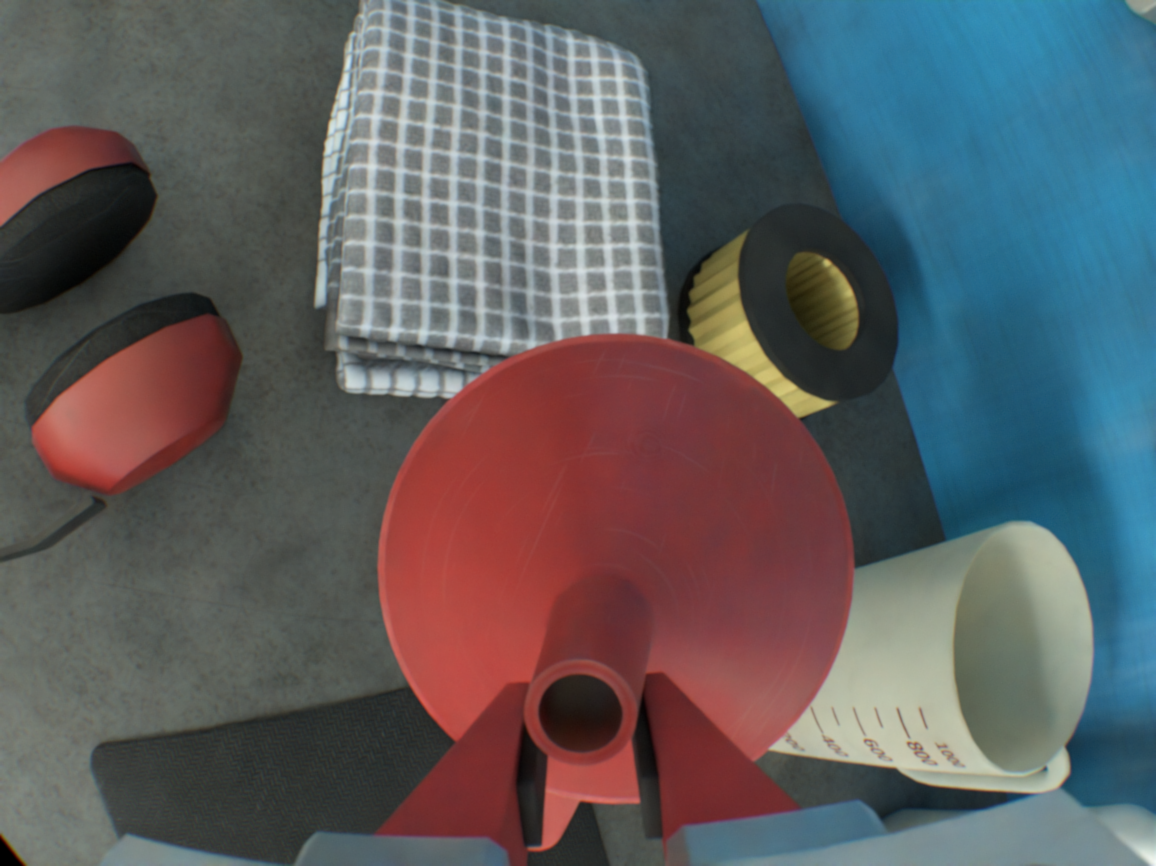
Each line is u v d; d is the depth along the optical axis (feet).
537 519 0.526
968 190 1.621
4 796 0.748
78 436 0.835
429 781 0.276
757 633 0.556
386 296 1.097
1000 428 1.629
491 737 0.320
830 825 0.212
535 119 1.270
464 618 0.554
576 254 1.250
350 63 1.274
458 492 0.606
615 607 0.393
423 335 1.119
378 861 0.202
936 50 1.624
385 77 1.158
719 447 0.605
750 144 1.820
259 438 1.145
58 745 0.847
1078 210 1.427
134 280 1.111
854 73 1.808
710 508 0.552
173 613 1.008
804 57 1.918
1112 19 1.290
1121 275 1.372
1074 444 1.491
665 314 1.237
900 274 1.791
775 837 0.210
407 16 1.213
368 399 1.245
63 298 1.046
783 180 1.837
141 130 1.173
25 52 1.086
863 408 1.747
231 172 1.235
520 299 1.197
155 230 1.147
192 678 0.992
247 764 0.984
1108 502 1.437
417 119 1.169
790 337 1.426
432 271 1.137
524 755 0.313
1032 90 1.463
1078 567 1.499
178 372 0.894
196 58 1.252
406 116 1.163
